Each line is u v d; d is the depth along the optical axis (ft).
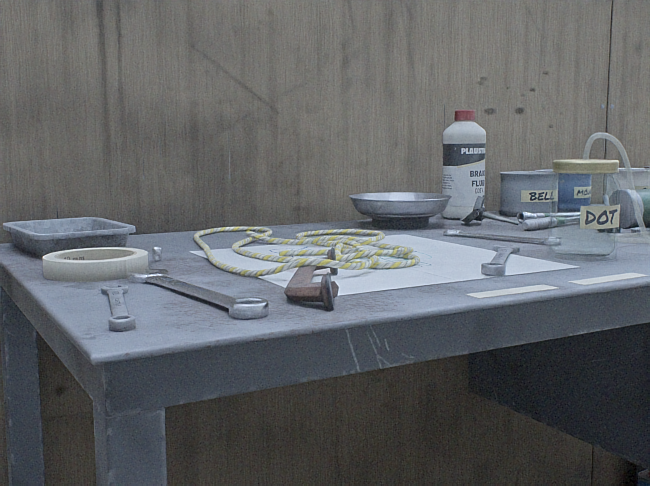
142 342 1.736
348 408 4.397
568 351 3.778
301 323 1.900
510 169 4.766
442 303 2.116
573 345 3.747
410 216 3.729
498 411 4.952
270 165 3.990
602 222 2.754
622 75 5.131
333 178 4.177
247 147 3.917
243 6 3.821
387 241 3.333
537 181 4.252
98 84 3.534
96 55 3.515
